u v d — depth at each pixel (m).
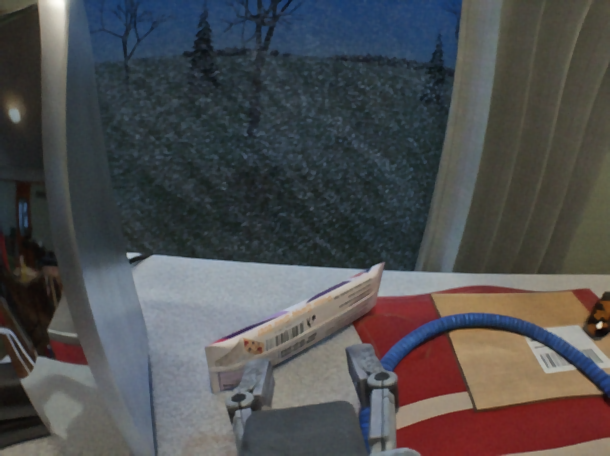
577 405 0.187
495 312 0.276
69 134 0.092
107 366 0.109
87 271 0.104
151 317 0.254
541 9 0.257
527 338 0.245
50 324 0.099
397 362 0.222
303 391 0.208
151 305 0.266
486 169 0.374
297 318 0.213
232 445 0.168
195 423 0.178
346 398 0.205
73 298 0.098
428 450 0.168
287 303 0.285
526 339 0.244
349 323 0.268
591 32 0.285
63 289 0.097
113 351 0.120
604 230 0.463
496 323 0.253
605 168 0.412
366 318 0.273
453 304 0.286
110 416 0.118
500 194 0.359
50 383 0.105
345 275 0.326
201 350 0.231
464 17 0.299
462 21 0.302
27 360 0.103
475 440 0.171
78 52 0.095
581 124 0.311
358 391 0.135
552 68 0.297
